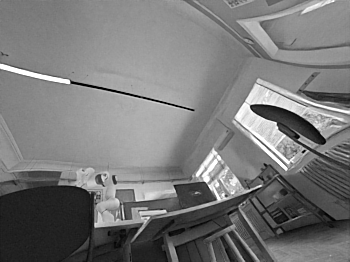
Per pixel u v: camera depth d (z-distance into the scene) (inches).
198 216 43.42
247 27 78.03
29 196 15.14
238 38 106.45
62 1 66.76
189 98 148.11
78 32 77.49
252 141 126.08
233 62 137.58
